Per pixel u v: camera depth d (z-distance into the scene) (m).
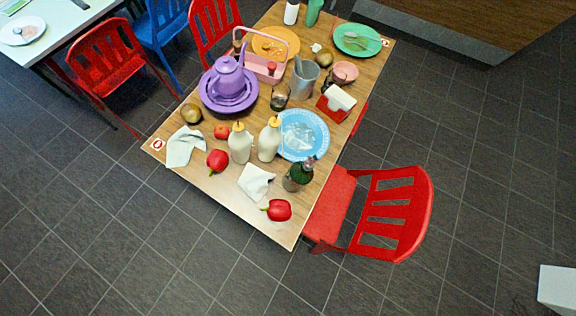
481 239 1.368
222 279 1.264
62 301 1.212
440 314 1.205
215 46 2.050
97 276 1.264
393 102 1.802
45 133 1.649
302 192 0.734
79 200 1.444
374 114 1.750
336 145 0.809
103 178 1.508
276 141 0.597
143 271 1.277
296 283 1.259
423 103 1.800
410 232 0.645
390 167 1.563
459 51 1.915
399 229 0.687
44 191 1.466
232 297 1.228
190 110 0.783
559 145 1.650
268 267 1.292
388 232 0.718
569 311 1.129
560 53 2.060
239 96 0.803
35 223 1.381
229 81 0.711
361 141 1.647
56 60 1.957
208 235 1.362
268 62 0.930
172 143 0.785
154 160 1.568
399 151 1.616
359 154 1.603
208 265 1.293
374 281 1.268
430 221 1.410
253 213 0.704
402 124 1.714
